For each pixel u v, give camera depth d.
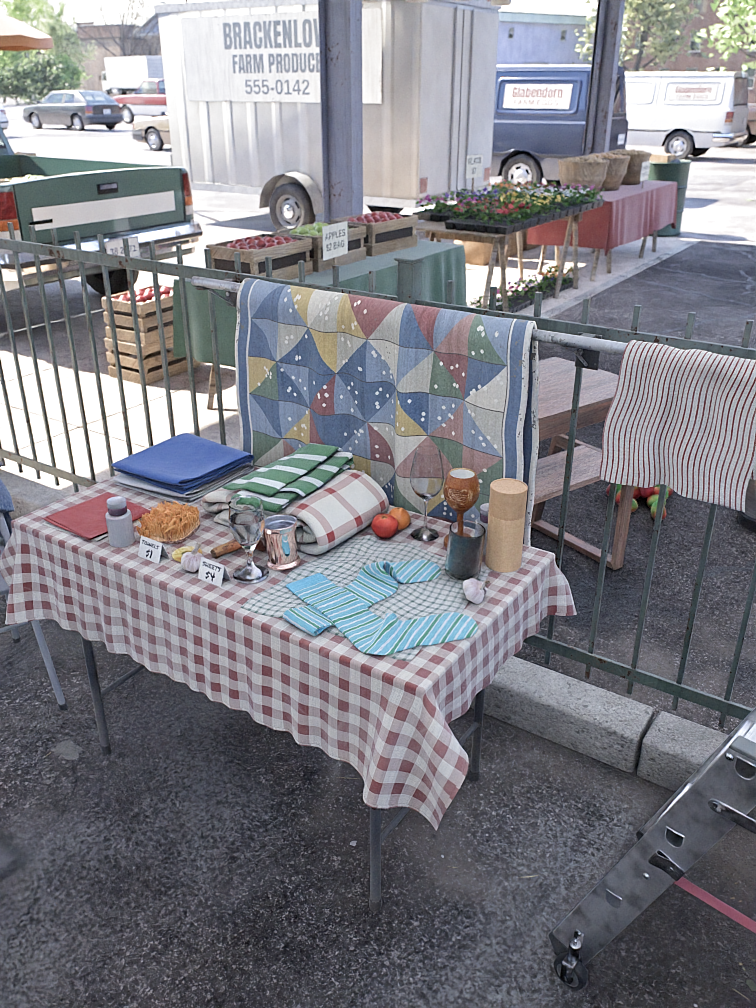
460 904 2.018
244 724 2.584
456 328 2.058
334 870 2.105
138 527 2.083
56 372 3.347
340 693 1.695
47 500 3.676
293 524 1.923
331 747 1.760
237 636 1.820
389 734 1.616
